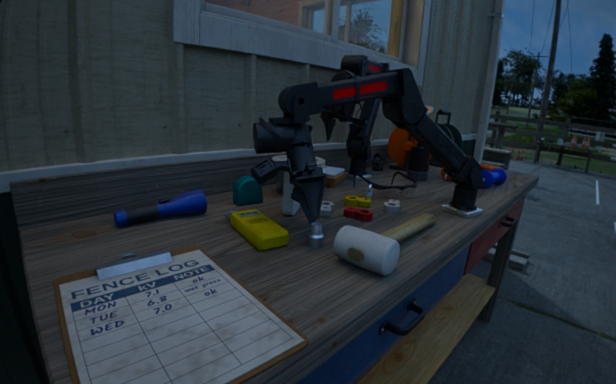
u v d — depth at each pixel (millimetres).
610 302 1916
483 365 1415
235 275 489
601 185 6118
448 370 1387
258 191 829
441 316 1425
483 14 2199
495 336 1618
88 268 471
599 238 3096
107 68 674
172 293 422
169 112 806
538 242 2926
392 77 658
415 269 542
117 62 684
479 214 856
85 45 617
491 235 1099
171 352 320
